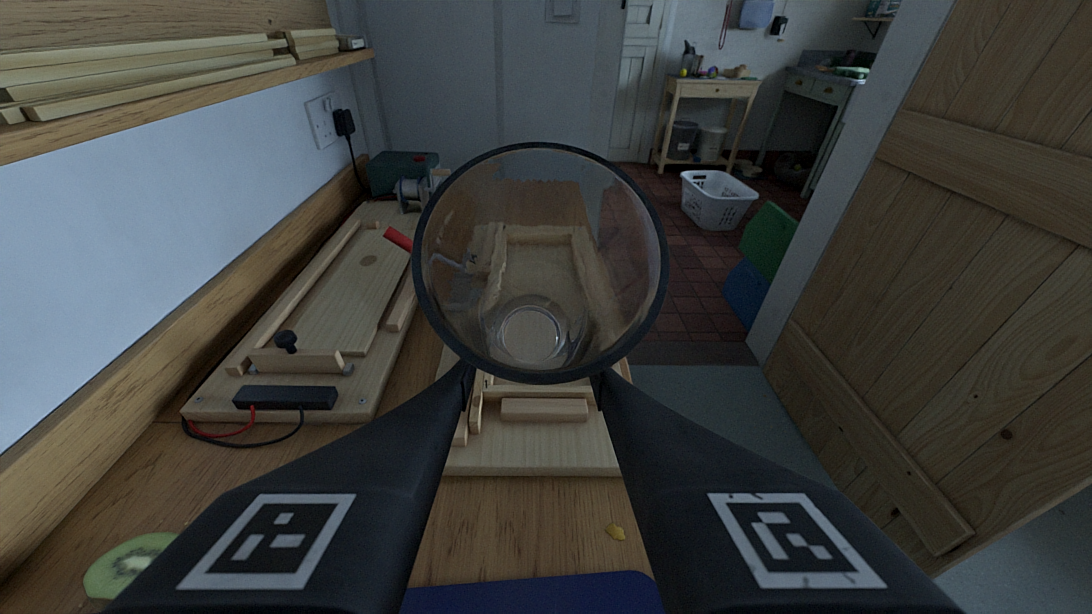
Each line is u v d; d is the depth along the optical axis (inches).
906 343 42.16
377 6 38.00
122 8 15.15
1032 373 31.54
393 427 3.79
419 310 23.09
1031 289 31.66
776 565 2.32
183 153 18.83
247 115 23.08
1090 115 28.45
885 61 46.07
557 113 43.74
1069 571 44.33
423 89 42.28
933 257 39.33
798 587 2.20
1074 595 42.48
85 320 14.73
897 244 43.17
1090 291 28.35
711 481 3.01
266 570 2.30
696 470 3.14
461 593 11.79
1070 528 48.11
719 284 90.48
